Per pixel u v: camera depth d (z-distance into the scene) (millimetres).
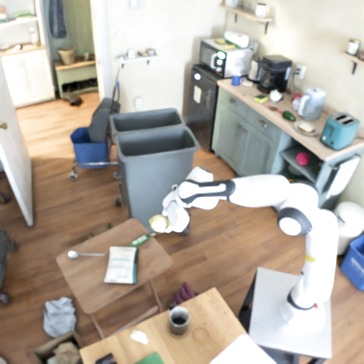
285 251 2370
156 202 2102
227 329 1161
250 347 885
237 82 2643
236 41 2756
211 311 1219
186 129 2032
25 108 3960
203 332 1149
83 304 1287
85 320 1866
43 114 3843
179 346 1101
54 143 3347
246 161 2763
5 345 1672
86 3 3819
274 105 2417
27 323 1806
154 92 3313
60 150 3242
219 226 2545
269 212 2695
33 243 2299
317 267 1022
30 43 3730
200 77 3001
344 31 2015
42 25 3737
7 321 1797
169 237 2432
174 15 2866
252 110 2466
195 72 3056
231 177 3042
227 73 2804
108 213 2593
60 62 4056
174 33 2990
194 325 1170
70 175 2854
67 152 3222
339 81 2207
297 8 2314
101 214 2579
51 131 3535
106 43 2694
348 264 2144
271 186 974
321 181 2104
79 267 1431
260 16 2551
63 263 1441
